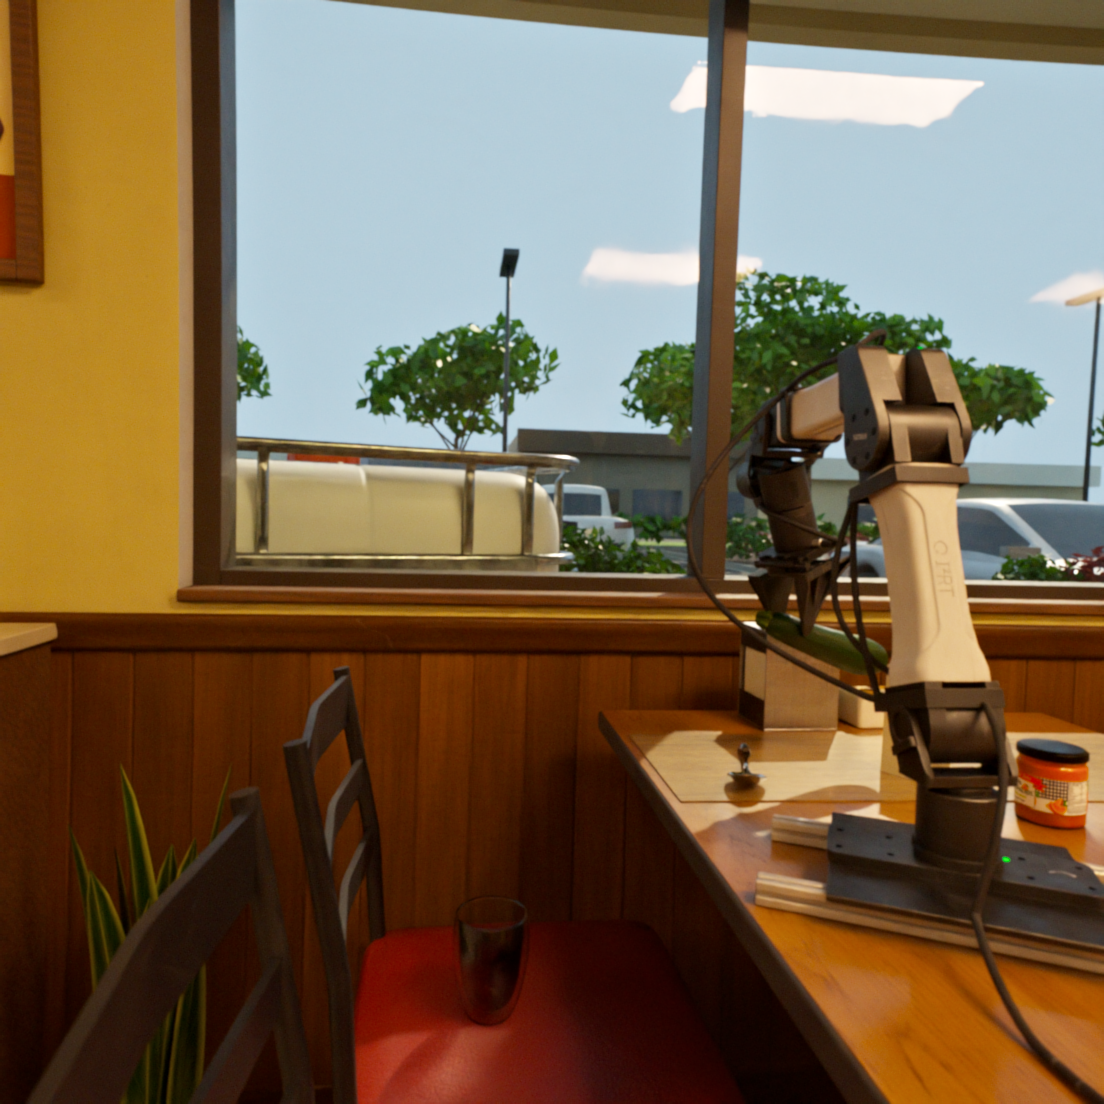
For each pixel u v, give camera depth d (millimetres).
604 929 1156
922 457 761
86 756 1323
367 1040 915
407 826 1384
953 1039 517
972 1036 521
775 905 674
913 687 707
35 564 1306
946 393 775
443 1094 828
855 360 789
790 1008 579
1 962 1196
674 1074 866
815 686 1242
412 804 1383
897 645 743
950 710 692
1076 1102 468
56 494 1304
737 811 895
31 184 1259
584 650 1396
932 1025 530
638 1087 845
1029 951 613
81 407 1302
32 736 1255
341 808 977
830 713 1248
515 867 1408
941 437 756
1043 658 1493
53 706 1314
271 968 607
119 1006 396
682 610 1424
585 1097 829
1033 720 1366
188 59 1352
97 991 383
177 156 1300
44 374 1294
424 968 1047
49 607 1311
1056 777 876
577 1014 958
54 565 1309
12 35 1248
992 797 678
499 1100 822
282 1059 627
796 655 1235
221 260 1381
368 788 1118
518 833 1406
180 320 1319
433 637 1365
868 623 1446
